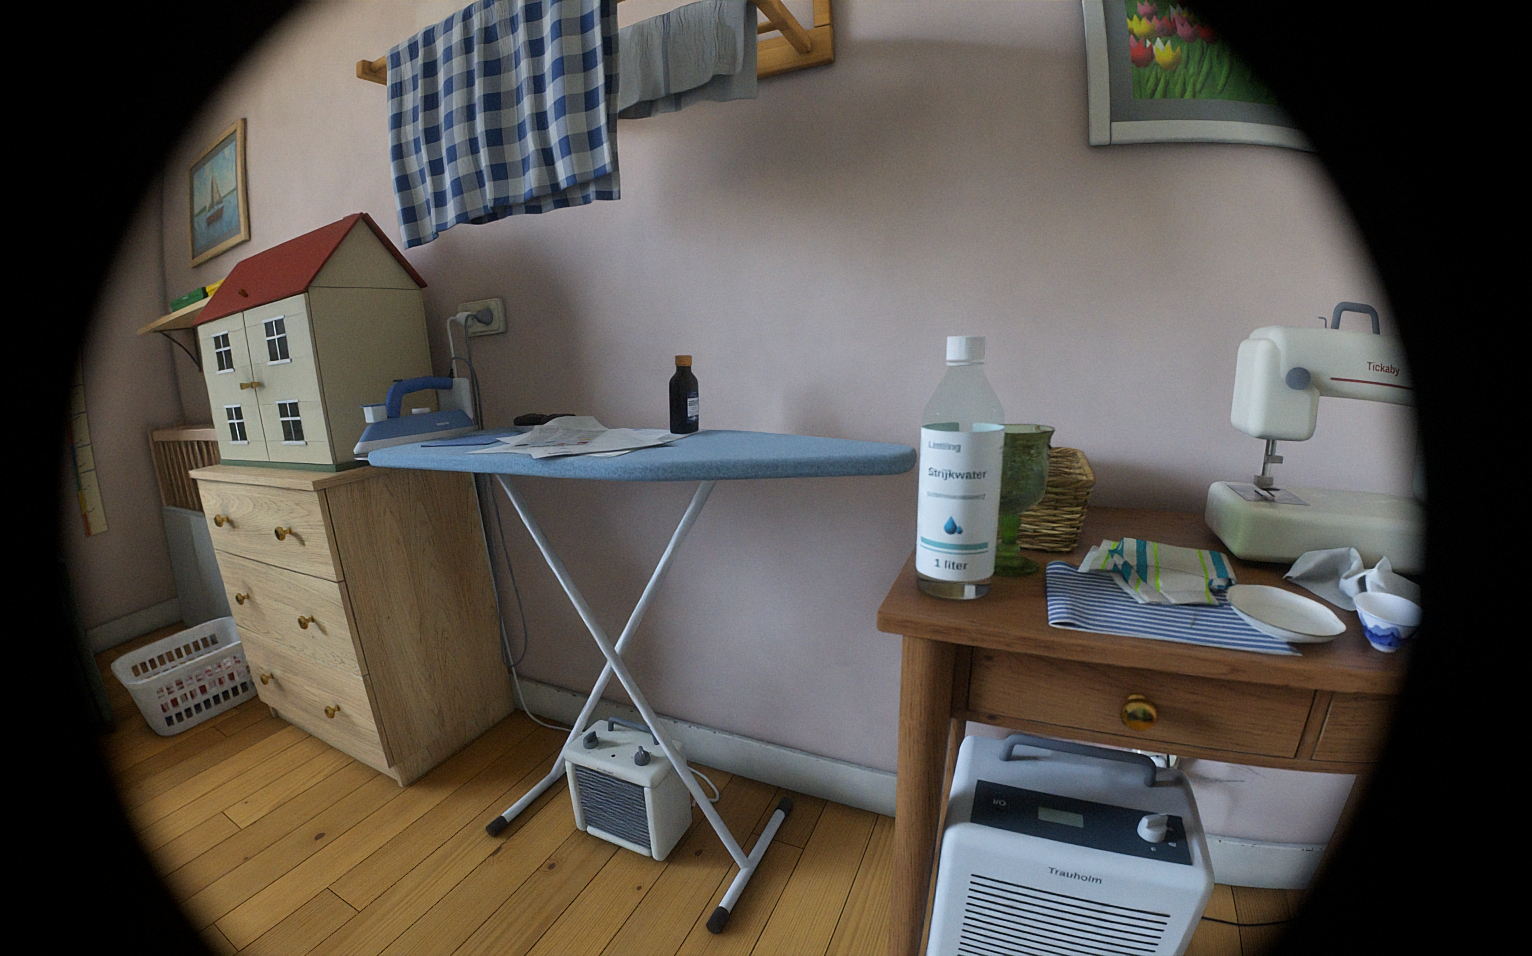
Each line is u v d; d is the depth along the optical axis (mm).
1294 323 762
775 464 802
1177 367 852
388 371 1340
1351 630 479
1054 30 790
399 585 1376
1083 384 919
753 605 1305
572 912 1065
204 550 2067
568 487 1448
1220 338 815
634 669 1516
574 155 725
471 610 1578
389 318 1327
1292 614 508
